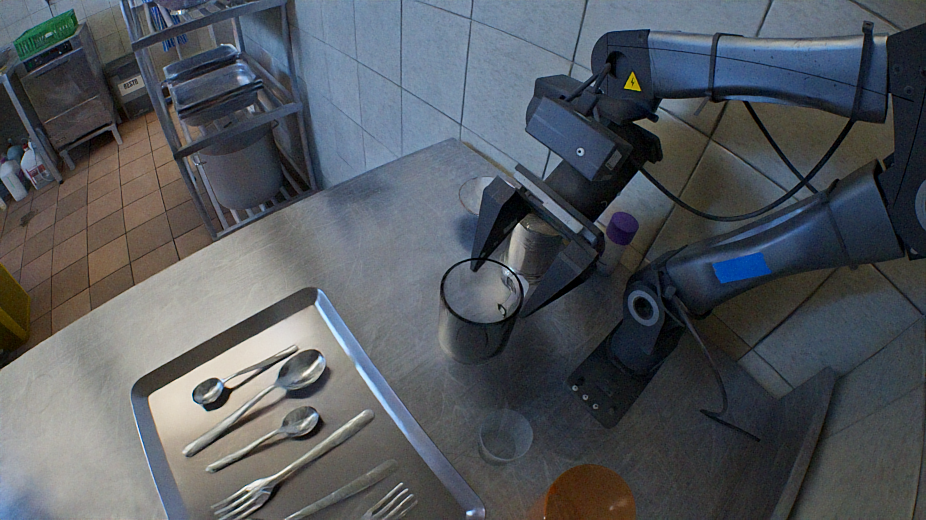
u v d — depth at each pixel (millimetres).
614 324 468
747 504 277
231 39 2486
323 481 325
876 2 169
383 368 413
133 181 1912
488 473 347
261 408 365
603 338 454
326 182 1563
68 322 1270
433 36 649
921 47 90
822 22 218
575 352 440
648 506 324
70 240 1576
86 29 1740
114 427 322
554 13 446
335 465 337
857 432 234
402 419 369
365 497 320
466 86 651
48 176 1851
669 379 420
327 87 1122
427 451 350
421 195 599
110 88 2237
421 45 687
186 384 369
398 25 708
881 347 275
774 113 300
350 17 829
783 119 295
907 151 117
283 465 330
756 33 276
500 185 357
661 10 340
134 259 1539
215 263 485
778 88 179
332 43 962
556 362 431
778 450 302
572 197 333
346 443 353
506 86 580
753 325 418
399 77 796
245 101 1242
